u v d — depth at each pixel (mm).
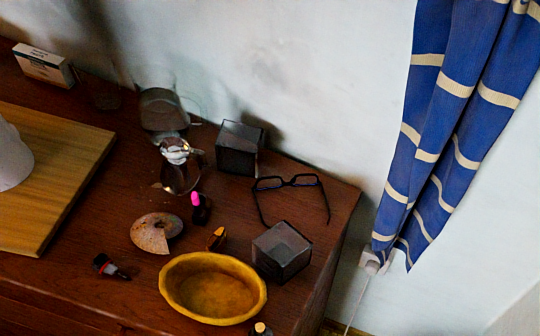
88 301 723
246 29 780
